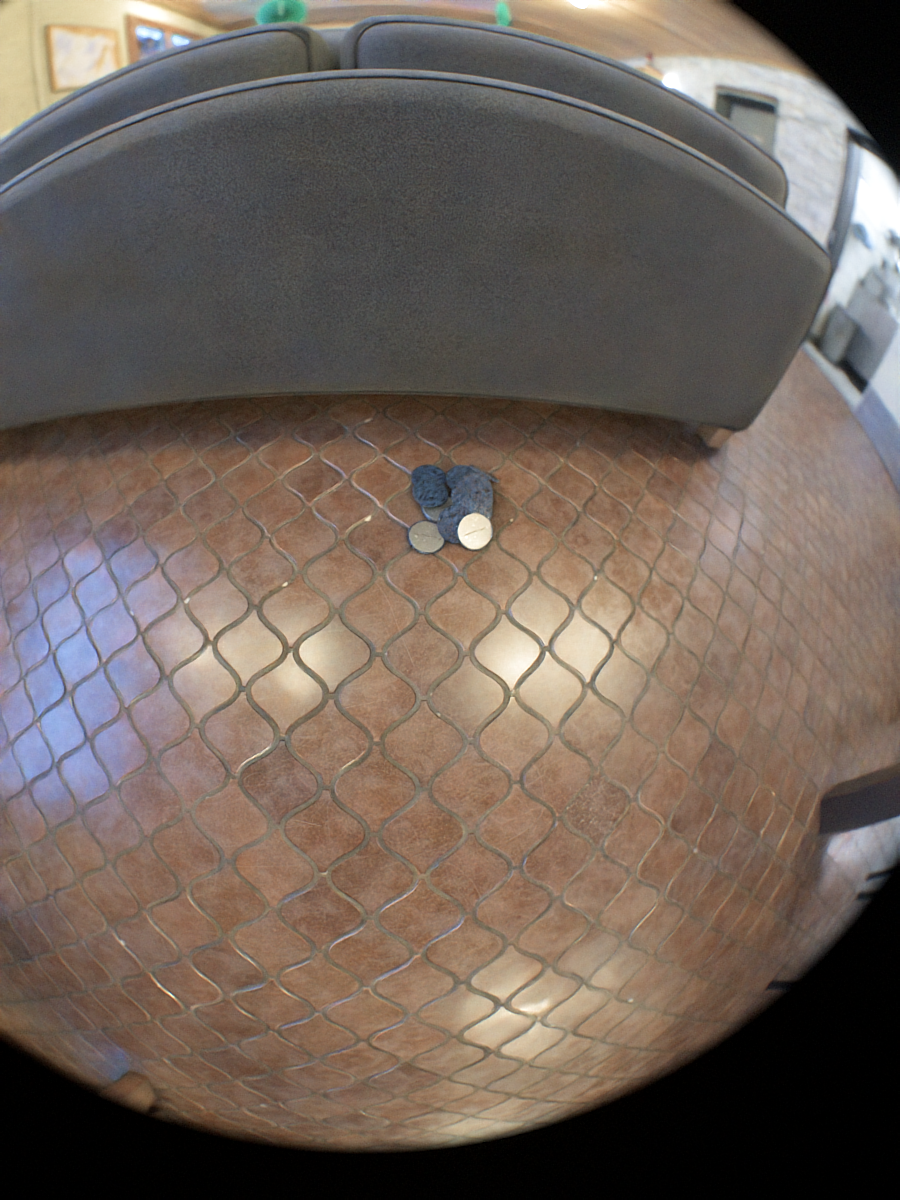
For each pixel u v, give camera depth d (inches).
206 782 15.11
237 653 19.04
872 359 37.51
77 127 11.44
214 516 24.10
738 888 7.35
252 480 25.71
